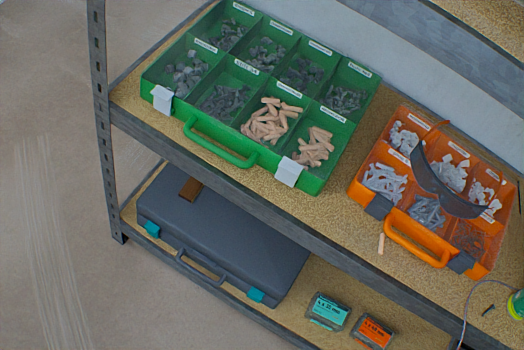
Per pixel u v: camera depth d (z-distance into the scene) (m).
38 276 1.134
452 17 0.375
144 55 0.841
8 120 1.350
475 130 0.933
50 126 1.371
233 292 1.104
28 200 1.235
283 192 0.749
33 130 1.351
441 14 0.373
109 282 1.172
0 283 1.096
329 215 0.743
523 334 0.692
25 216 1.209
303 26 0.989
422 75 0.916
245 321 1.192
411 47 0.885
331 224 0.736
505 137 0.899
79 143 1.362
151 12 1.703
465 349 1.238
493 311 0.706
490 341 0.677
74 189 1.284
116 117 0.781
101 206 1.276
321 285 1.154
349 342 1.089
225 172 0.747
